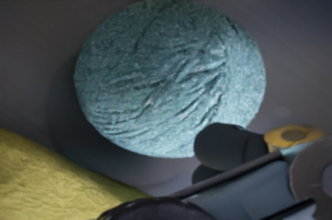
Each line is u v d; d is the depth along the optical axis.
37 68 0.288
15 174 0.239
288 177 0.122
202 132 0.198
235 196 0.122
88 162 0.288
